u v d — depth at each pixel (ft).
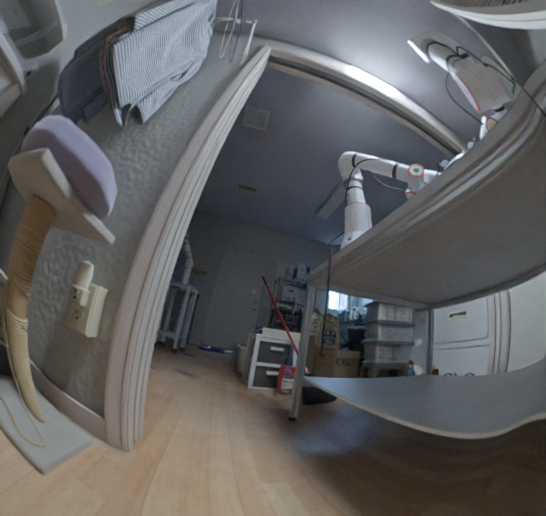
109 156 1.721
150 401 2.244
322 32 3.542
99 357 1.174
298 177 10.349
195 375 4.571
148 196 1.708
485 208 1.224
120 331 1.265
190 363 5.883
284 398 4.083
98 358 1.168
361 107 6.255
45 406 0.498
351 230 2.726
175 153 1.930
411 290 3.409
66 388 0.932
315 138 7.991
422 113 4.451
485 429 0.458
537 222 0.985
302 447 1.891
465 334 4.211
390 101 4.093
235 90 2.488
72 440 0.443
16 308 0.467
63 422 0.576
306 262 15.495
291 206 12.761
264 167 10.038
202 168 2.147
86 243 1.412
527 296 2.356
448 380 2.543
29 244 0.618
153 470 0.846
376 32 3.102
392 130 6.775
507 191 0.963
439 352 4.857
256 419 2.650
